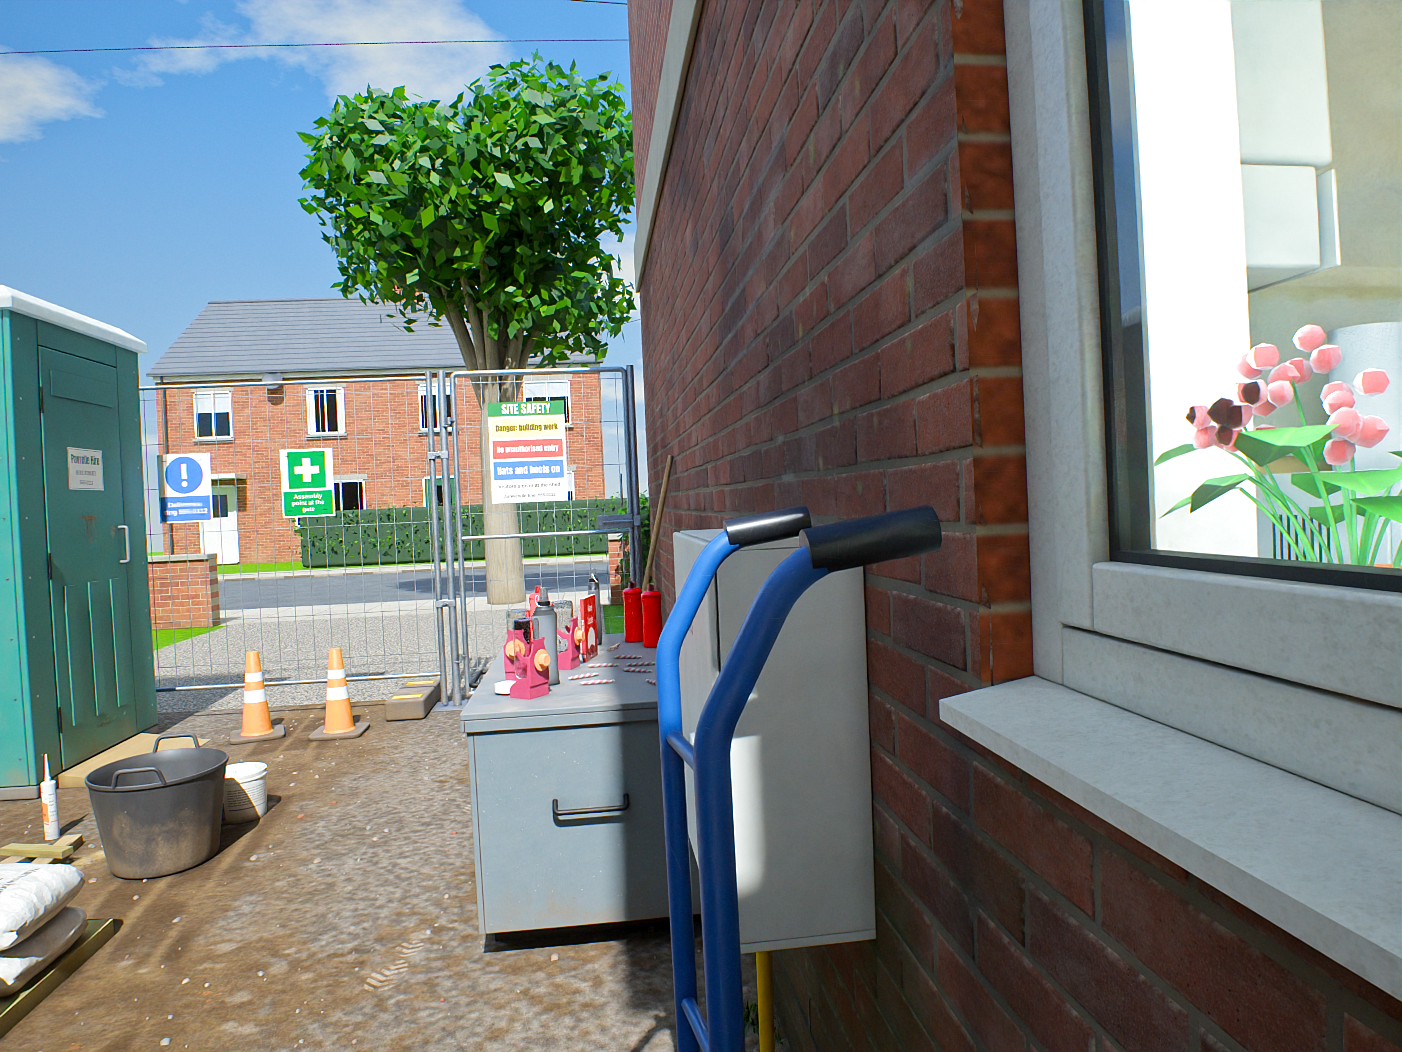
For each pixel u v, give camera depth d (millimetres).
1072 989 687
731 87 2025
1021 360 838
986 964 848
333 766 4075
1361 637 458
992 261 833
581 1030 1928
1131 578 664
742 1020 577
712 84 2307
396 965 2238
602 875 2245
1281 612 514
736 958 574
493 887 2212
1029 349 815
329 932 2429
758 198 1779
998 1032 830
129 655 4521
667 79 3156
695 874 2273
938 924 981
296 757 4249
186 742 4539
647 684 2454
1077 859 676
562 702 2273
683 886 920
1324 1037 438
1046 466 795
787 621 1181
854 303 1190
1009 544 838
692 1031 923
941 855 955
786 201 1540
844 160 1192
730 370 2230
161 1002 2078
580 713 2222
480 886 2208
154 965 2259
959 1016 928
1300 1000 453
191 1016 2016
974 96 829
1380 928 361
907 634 1036
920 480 975
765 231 1723
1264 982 480
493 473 5253
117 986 2154
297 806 3520
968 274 830
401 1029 1951
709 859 569
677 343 3486
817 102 1313
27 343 3775
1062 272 739
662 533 4698
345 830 3232
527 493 5278
